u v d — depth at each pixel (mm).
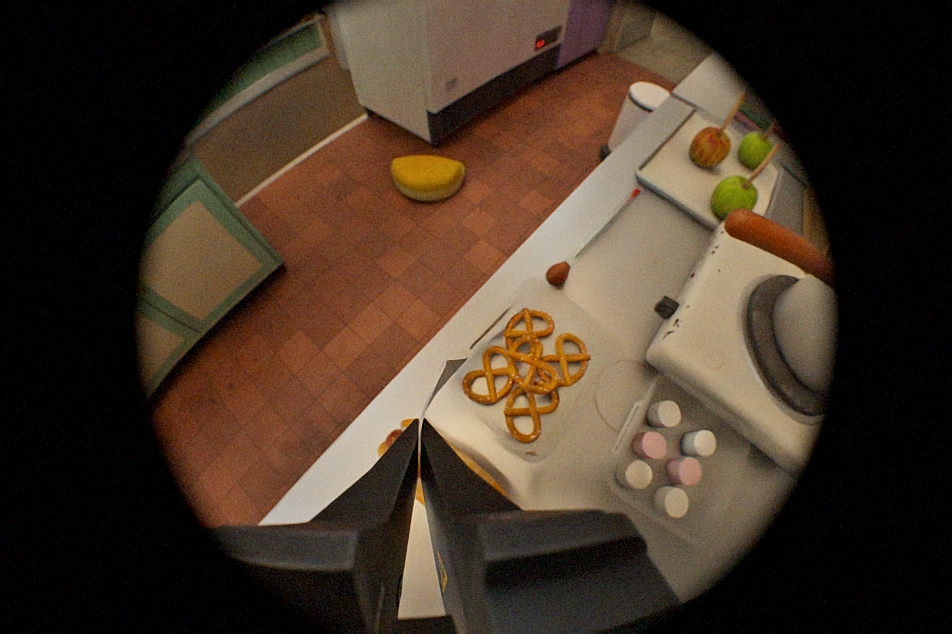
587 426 354
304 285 1418
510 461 336
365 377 1259
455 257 1507
